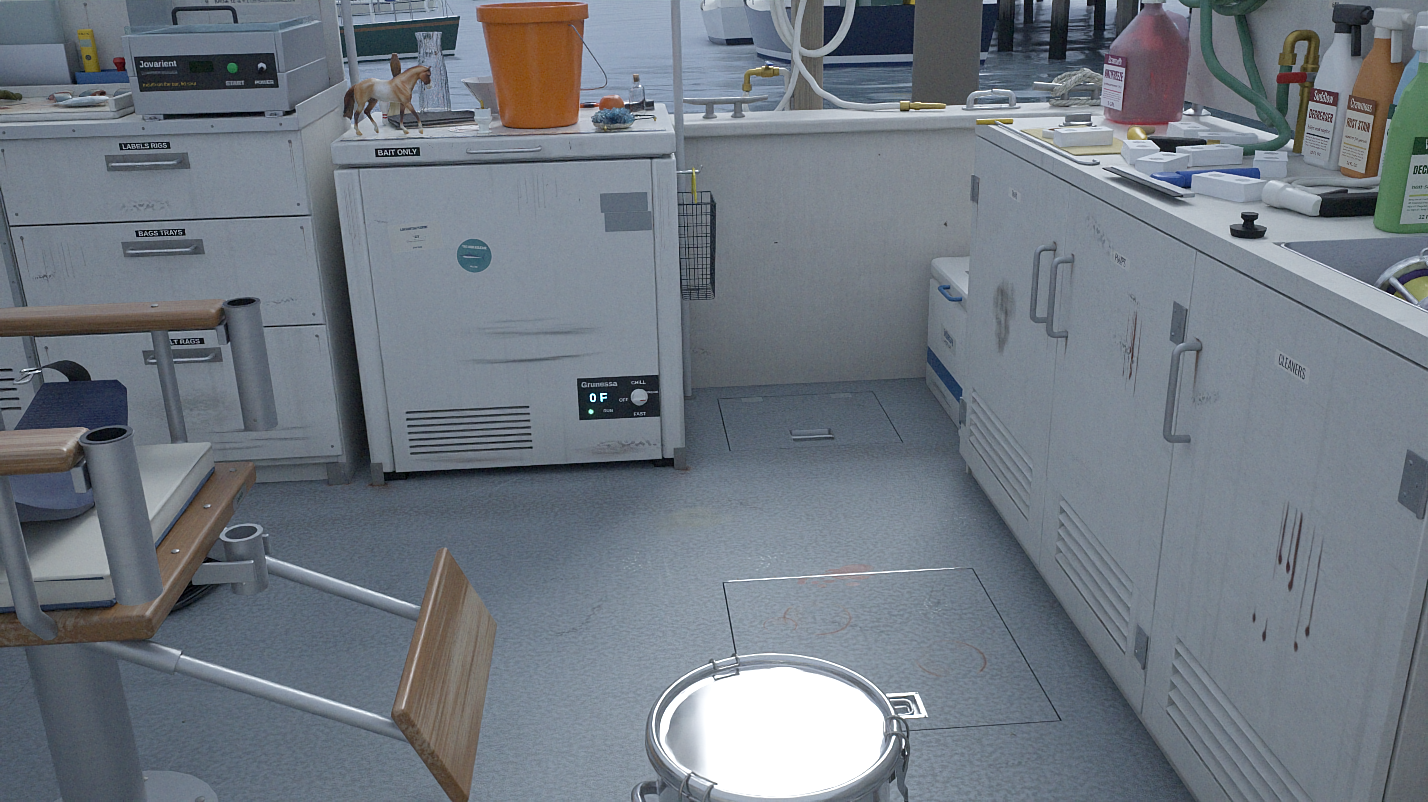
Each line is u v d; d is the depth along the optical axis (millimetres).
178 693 2228
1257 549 1608
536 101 2892
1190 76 2741
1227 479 1681
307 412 2996
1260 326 1574
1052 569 2408
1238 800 1701
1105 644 2151
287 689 1633
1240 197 1881
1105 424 2103
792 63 3880
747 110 3903
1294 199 1786
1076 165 2206
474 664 1870
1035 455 2476
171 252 2798
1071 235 2220
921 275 3629
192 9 2711
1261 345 1574
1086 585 2259
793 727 1589
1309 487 1478
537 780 1975
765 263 3578
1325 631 1458
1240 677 1671
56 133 2713
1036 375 2447
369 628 2427
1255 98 2241
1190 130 2391
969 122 3453
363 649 2355
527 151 2784
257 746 2075
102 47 3174
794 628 2394
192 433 2991
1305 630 1500
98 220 2798
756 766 1516
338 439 3027
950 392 3399
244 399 1904
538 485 3052
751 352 3669
